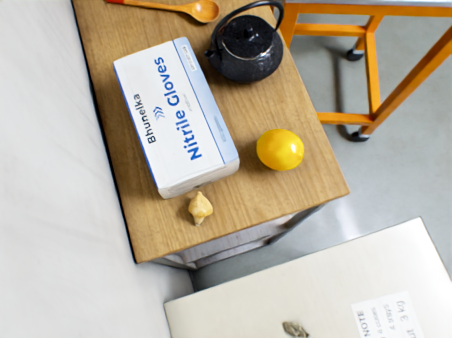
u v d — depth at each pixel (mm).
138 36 624
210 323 623
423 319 620
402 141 1501
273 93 588
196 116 507
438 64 949
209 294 637
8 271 210
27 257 236
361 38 1459
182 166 486
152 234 525
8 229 224
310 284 640
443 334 613
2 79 280
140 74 527
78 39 619
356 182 1453
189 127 502
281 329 619
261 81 595
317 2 759
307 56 1625
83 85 550
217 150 491
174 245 520
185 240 522
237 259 1372
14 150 264
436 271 643
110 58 612
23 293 218
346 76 1592
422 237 661
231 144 494
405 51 1625
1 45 298
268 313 627
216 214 532
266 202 536
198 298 635
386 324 619
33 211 264
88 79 600
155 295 597
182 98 515
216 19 632
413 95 1561
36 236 257
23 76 324
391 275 642
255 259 1371
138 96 517
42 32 424
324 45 1640
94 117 557
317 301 631
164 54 537
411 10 771
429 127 1517
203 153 491
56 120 377
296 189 541
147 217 532
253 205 535
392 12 779
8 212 230
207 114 507
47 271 257
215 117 506
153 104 513
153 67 530
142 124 505
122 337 371
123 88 521
